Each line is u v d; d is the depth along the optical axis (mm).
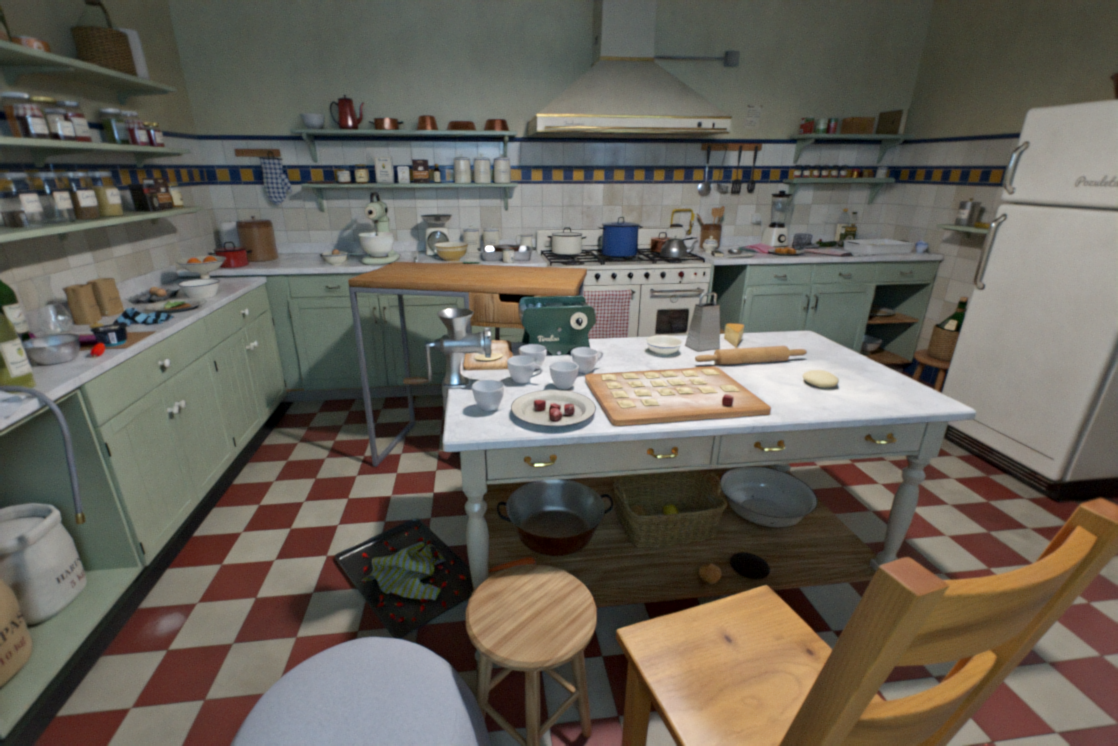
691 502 2129
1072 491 2455
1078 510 660
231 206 3564
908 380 1702
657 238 3752
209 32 3207
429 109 3507
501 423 1413
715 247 3718
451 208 3745
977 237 3409
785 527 1982
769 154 3886
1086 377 2244
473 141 3602
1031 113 2416
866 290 3666
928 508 2426
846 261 3563
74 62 2002
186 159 3244
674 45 3551
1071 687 1590
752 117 3781
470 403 1533
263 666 1655
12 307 1847
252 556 2123
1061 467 2372
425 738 1078
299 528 2288
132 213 2442
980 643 623
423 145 3575
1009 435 2585
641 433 1376
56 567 1662
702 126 3225
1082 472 2398
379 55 3360
